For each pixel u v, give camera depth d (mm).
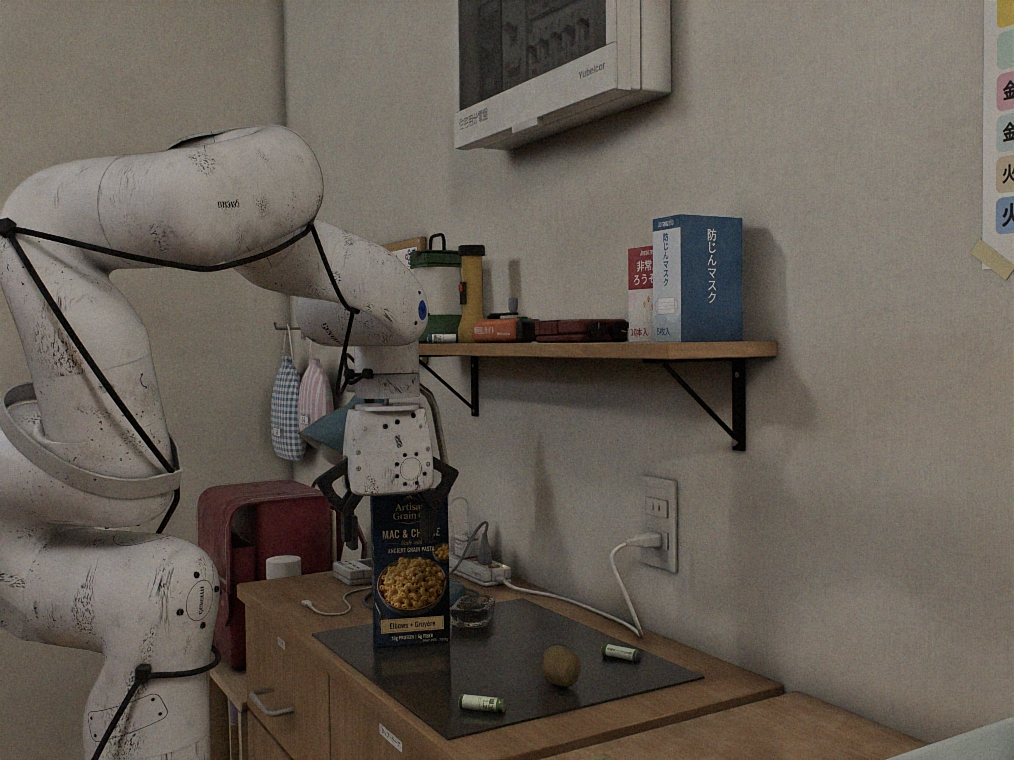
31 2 2464
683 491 1344
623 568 1469
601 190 1488
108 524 725
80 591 737
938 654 1006
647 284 1258
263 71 2763
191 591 743
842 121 1091
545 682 1198
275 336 2802
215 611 778
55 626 752
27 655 2502
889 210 1041
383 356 1099
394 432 1117
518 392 1720
